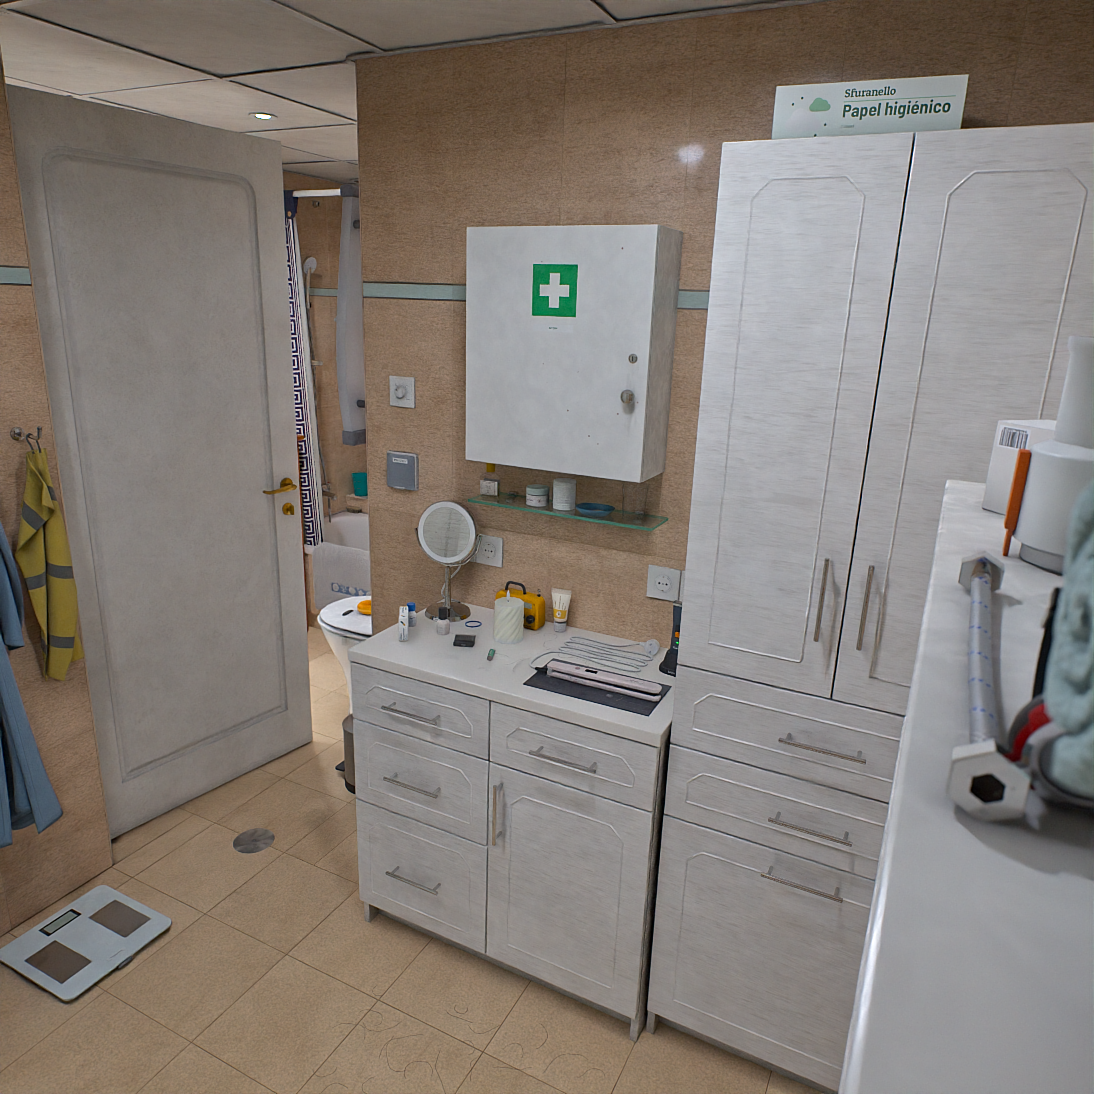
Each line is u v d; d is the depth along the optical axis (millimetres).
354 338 2341
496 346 1880
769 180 1335
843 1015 1645
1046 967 229
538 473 2103
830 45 1579
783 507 1454
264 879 2370
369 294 2209
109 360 2225
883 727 1467
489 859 1932
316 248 4237
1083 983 224
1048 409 1235
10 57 2160
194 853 2469
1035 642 461
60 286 2097
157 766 2591
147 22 1852
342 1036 1876
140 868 2397
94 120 2078
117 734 2464
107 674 2392
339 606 3265
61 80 2382
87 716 2251
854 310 1325
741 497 1485
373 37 1896
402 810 2027
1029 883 263
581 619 2149
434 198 2050
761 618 1523
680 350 1857
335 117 2726
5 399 1924
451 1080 1779
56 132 2014
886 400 1335
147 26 1881
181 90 2462
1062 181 1161
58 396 2136
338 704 3403
